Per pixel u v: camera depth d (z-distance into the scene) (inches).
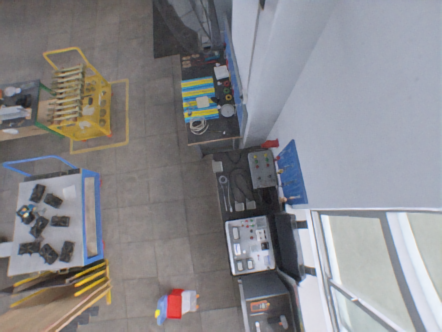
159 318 83.60
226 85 90.82
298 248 54.24
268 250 68.87
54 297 85.32
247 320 69.24
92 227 100.06
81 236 84.76
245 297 71.57
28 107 103.13
